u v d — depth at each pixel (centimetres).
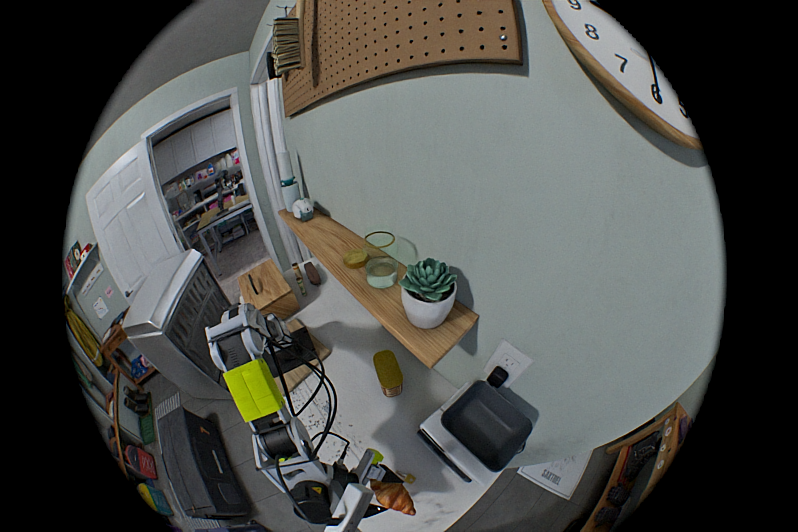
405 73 21.3
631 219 10.0
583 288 17.4
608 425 15.2
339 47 22.9
